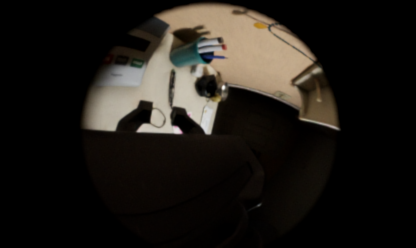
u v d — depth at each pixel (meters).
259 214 0.911
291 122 0.948
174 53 0.115
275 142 1.211
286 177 0.940
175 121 0.077
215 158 0.050
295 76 0.118
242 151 0.082
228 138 0.080
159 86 0.154
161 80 0.150
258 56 0.145
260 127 1.313
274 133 1.187
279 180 1.123
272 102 1.200
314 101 0.087
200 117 0.401
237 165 0.060
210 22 0.052
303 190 0.333
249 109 1.324
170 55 0.121
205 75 0.275
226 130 1.661
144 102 0.051
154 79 0.132
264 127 1.271
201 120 0.411
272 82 0.274
